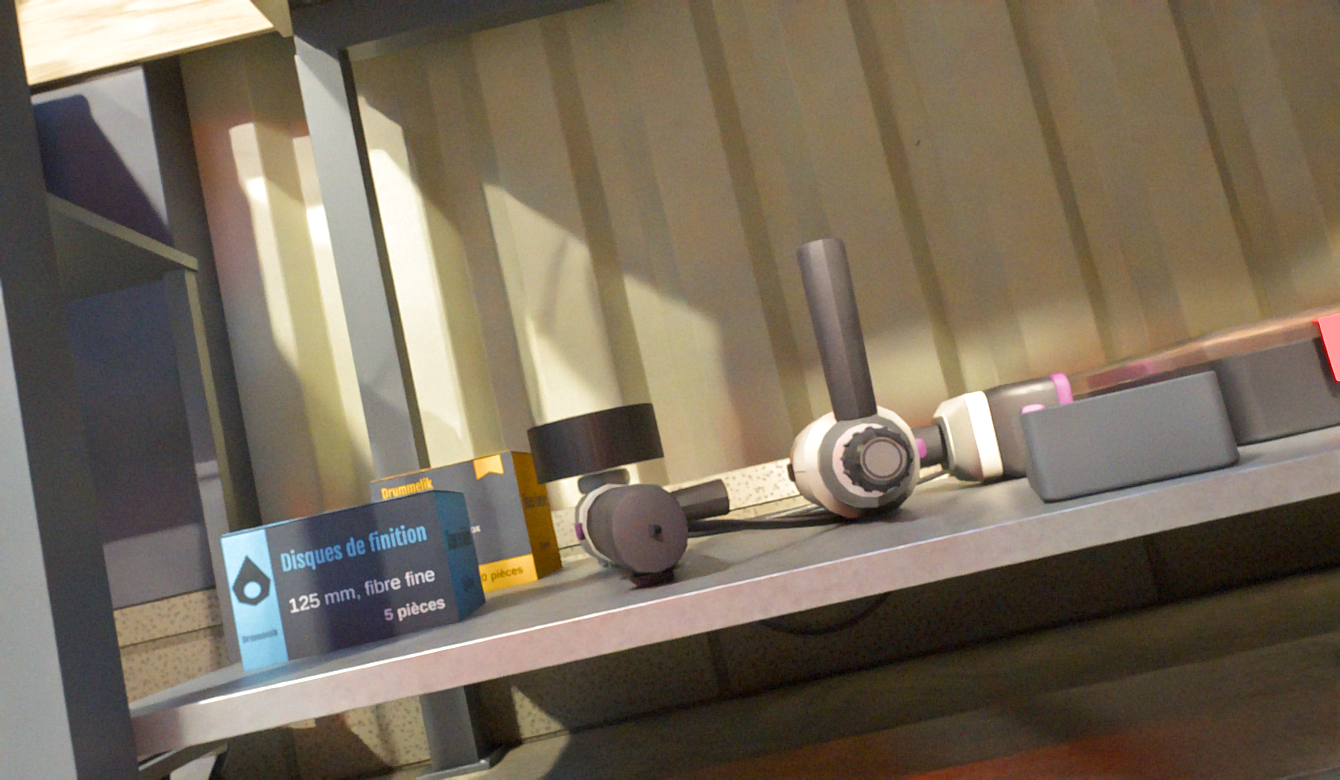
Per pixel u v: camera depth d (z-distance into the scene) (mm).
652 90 1401
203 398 1154
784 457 1341
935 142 1415
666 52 1406
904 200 1385
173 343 1271
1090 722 814
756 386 1352
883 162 1377
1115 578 1196
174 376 1266
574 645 521
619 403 1358
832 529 752
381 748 1210
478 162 1437
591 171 1422
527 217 1390
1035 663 1045
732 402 1351
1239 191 1393
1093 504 518
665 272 1395
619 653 1211
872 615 1203
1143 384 785
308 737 1215
